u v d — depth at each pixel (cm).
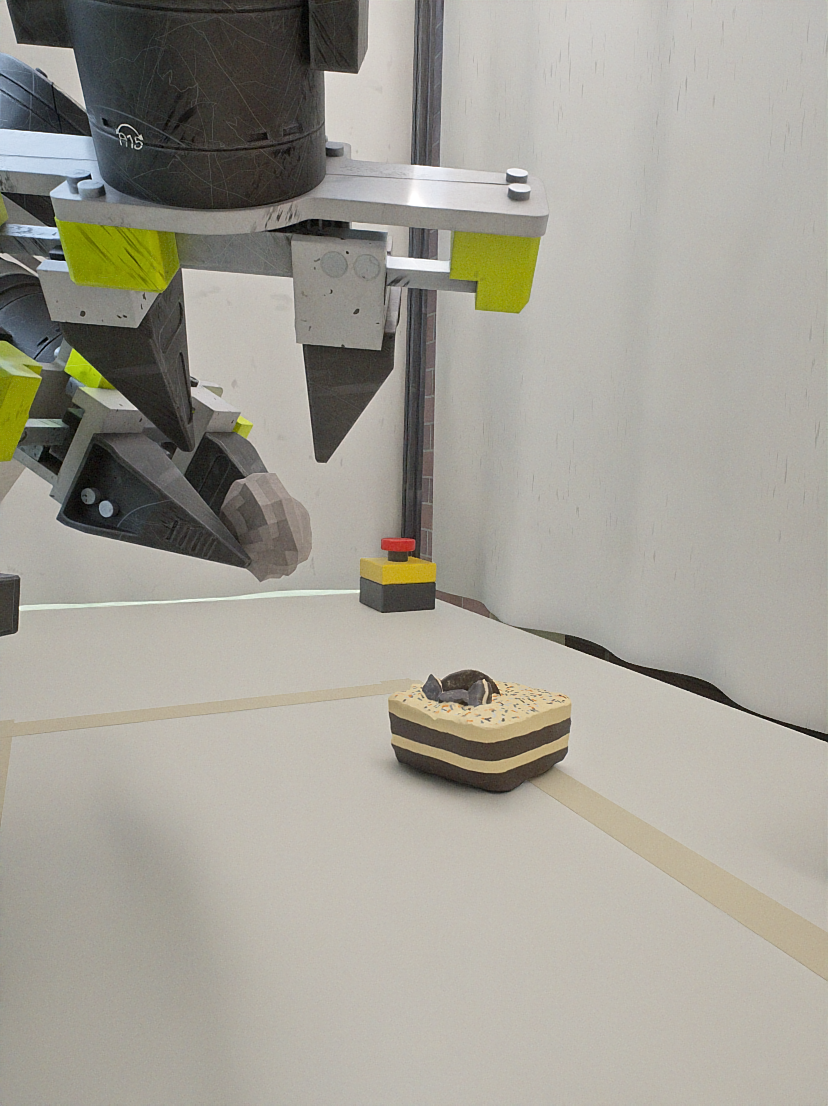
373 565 84.6
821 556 47.6
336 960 24.8
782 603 49.9
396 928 26.6
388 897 28.5
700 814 36.2
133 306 19.3
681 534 60.3
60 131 28.2
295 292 18.7
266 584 94.2
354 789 37.9
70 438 25.0
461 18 88.1
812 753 44.5
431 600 85.5
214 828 33.4
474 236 18.6
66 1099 19.1
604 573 70.1
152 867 30.1
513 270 19.1
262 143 16.0
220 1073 20.1
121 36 14.4
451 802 36.7
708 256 56.8
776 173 51.0
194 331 85.3
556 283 72.3
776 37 51.1
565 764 41.8
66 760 40.5
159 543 25.5
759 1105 19.5
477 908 27.9
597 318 69.6
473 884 29.5
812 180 47.6
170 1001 22.7
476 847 32.4
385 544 85.2
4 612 36.7
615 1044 21.5
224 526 26.5
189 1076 20.0
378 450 96.9
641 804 37.1
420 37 88.7
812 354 47.6
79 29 14.9
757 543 52.0
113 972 23.9
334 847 32.1
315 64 15.7
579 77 69.1
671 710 51.9
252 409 90.2
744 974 24.7
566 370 72.4
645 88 63.4
